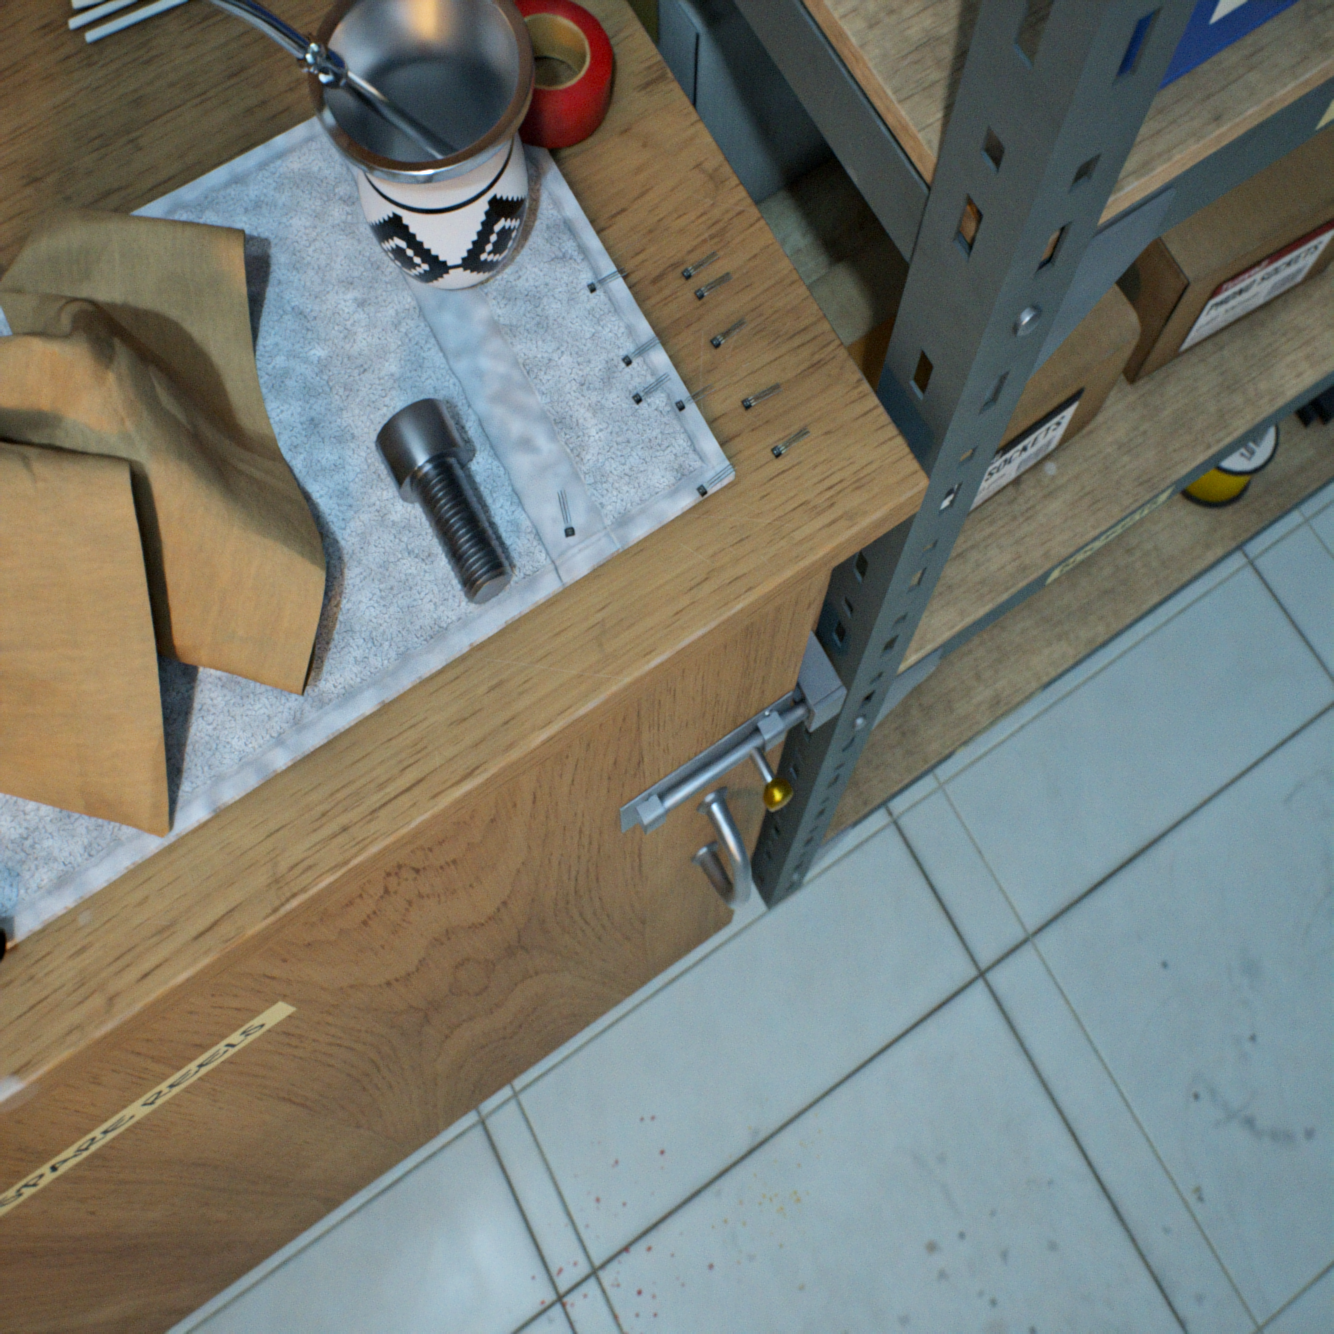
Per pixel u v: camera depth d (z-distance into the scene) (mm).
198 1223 829
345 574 482
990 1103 1237
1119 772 1342
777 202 924
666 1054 1248
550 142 540
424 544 486
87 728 425
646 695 541
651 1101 1234
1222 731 1357
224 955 444
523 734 467
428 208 466
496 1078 1093
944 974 1275
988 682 1237
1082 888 1303
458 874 579
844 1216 1204
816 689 682
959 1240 1199
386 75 478
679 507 492
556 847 641
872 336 767
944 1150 1223
